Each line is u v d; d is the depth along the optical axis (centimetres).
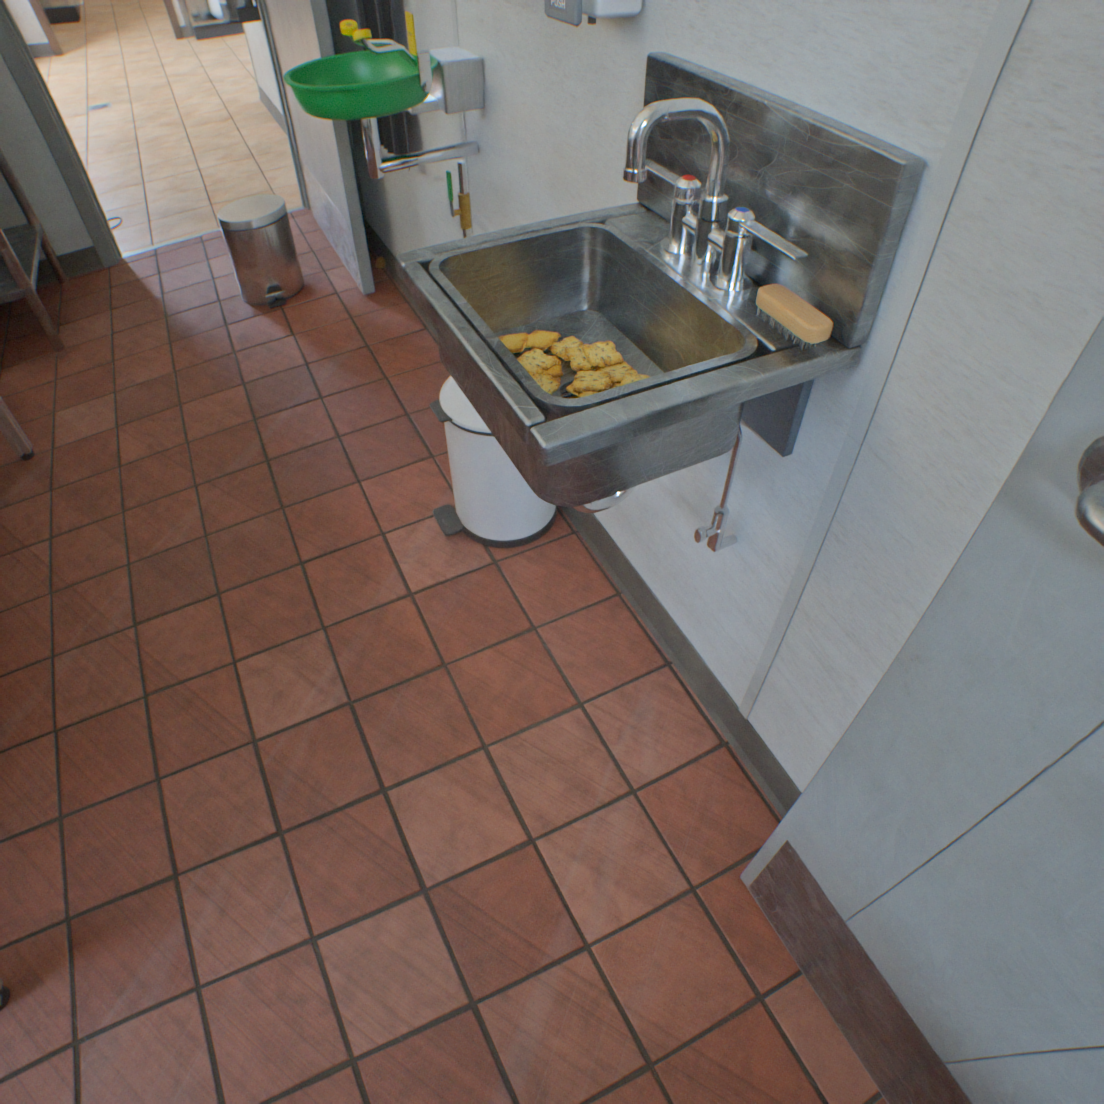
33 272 216.8
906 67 55.6
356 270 243.0
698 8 74.3
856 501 83.0
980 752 57.5
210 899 115.9
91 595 160.5
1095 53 43.7
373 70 135.7
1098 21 43.1
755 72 70.9
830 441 83.5
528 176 130.0
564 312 98.6
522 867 120.7
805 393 82.6
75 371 224.3
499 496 156.1
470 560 166.6
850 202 63.5
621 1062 100.1
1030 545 46.7
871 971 86.1
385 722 139.5
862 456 79.4
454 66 125.9
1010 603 49.9
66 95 477.4
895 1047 86.4
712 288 79.0
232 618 156.0
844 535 87.2
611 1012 105.0
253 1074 98.4
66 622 155.2
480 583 162.2
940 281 61.2
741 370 68.7
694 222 79.8
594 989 107.3
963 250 57.7
